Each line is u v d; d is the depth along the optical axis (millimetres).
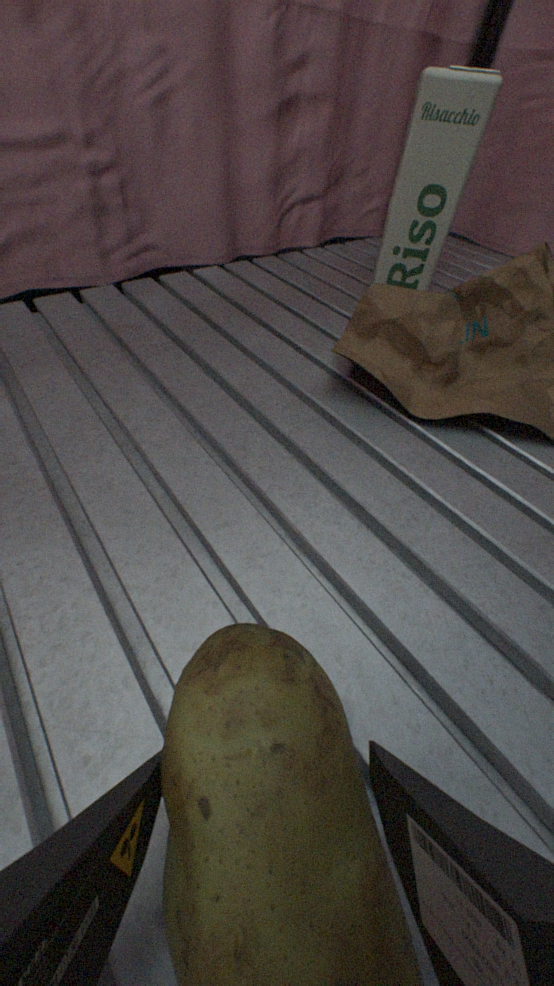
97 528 171
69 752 116
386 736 125
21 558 158
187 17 272
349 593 162
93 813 70
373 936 71
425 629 151
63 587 151
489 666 143
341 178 460
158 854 102
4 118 252
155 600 150
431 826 67
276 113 351
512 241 513
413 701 133
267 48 313
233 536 174
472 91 240
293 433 227
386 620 152
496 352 280
